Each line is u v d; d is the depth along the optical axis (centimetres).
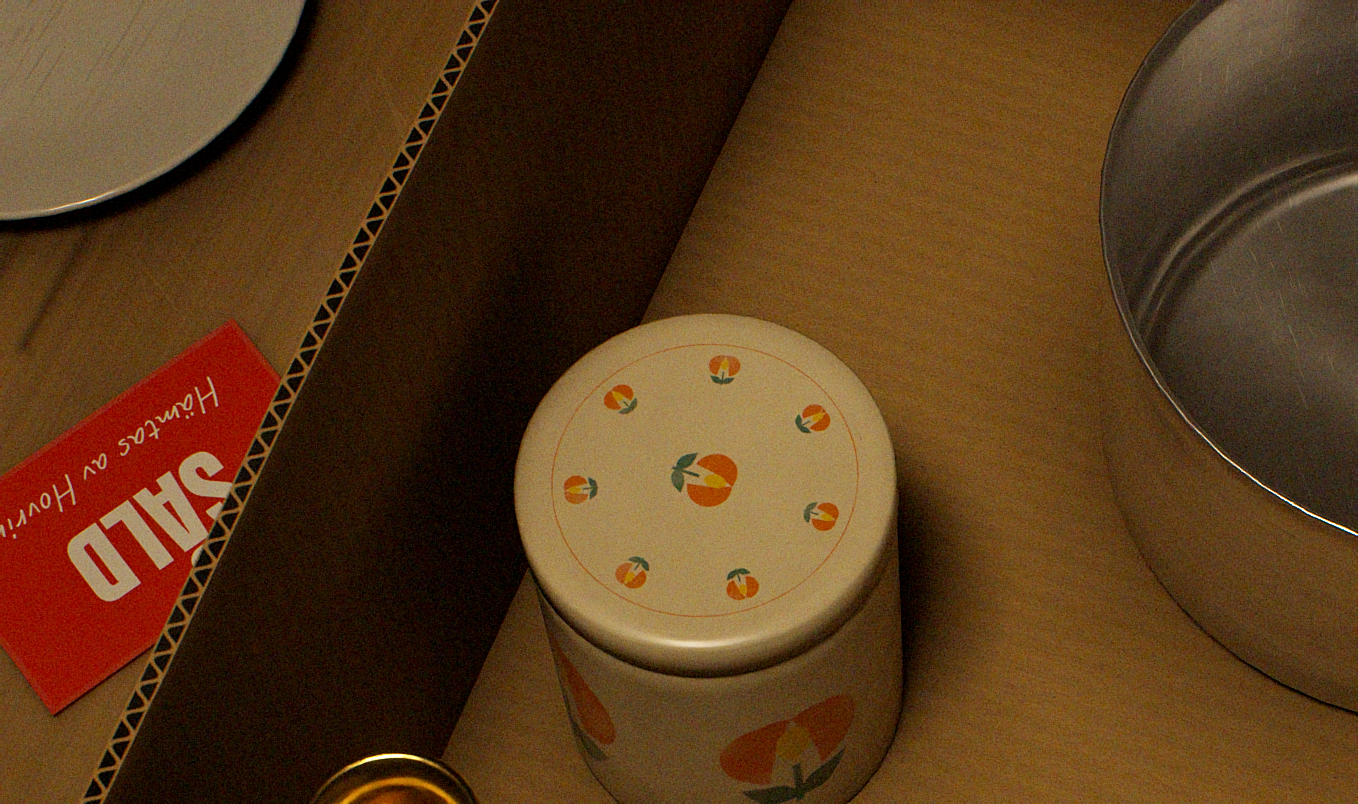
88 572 107.3
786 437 93.6
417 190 86.1
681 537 92.4
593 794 104.4
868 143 113.0
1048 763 105.0
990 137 113.2
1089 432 109.2
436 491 95.5
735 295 110.8
